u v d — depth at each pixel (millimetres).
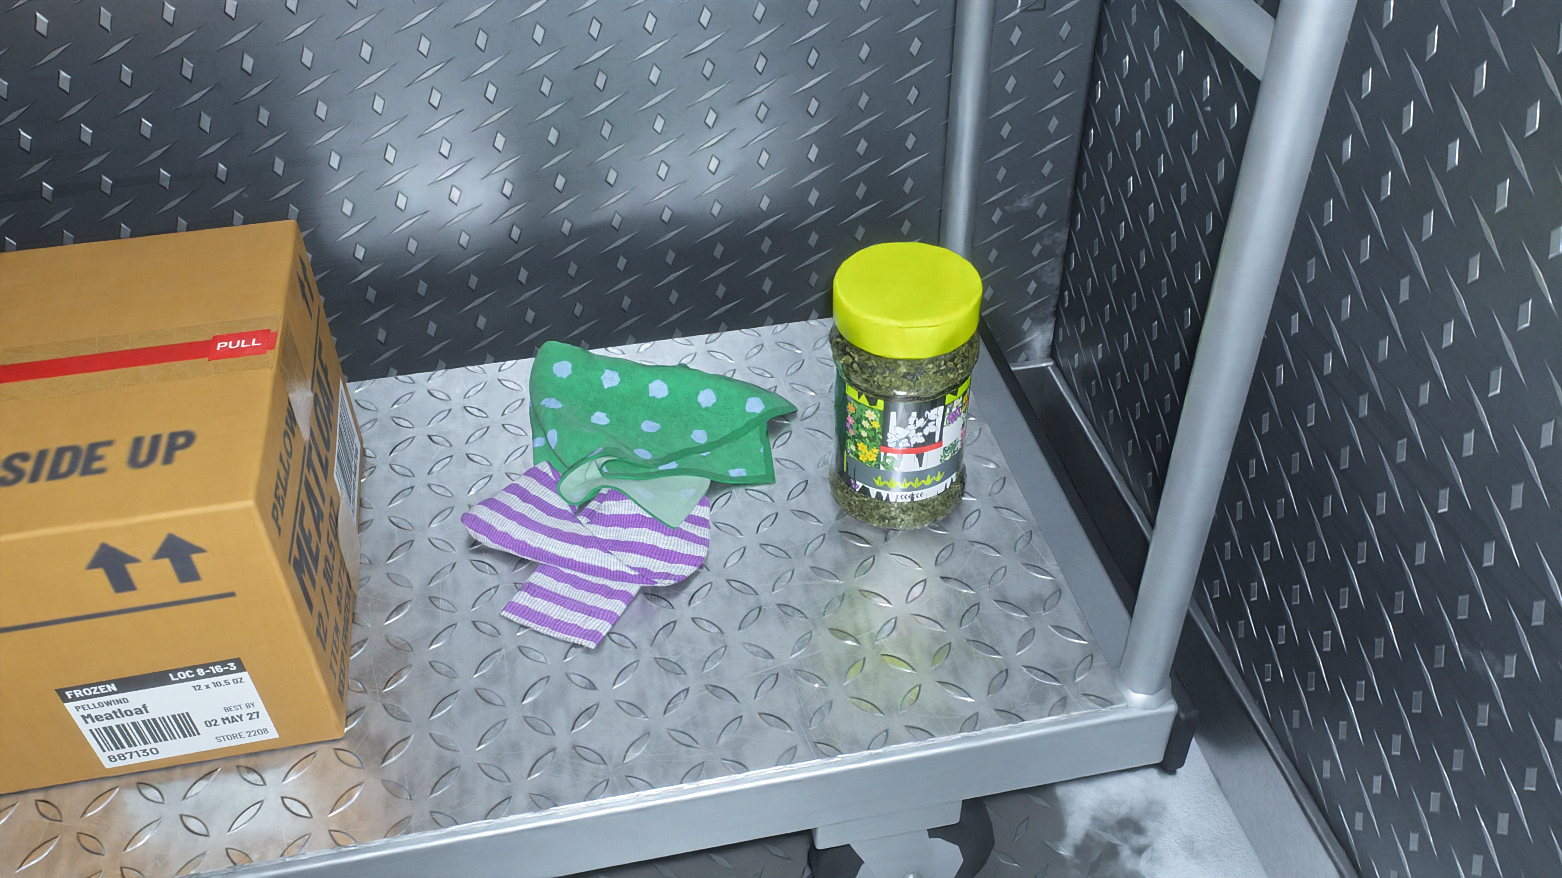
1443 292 670
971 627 787
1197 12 563
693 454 893
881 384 770
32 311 733
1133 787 992
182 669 672
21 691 661
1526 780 662
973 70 883
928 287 767
